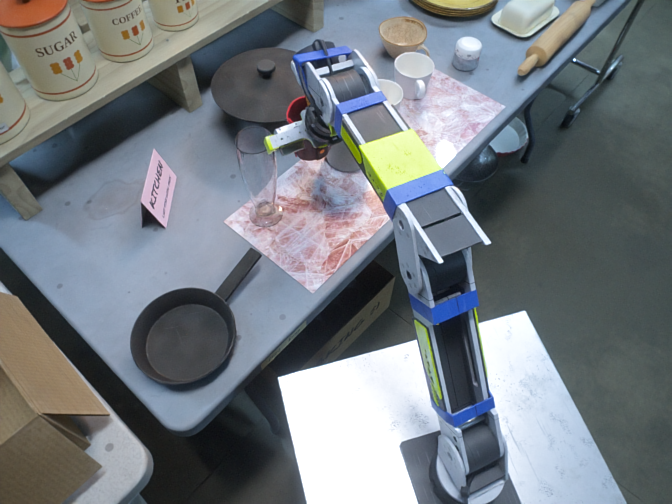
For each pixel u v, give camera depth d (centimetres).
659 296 176.1
